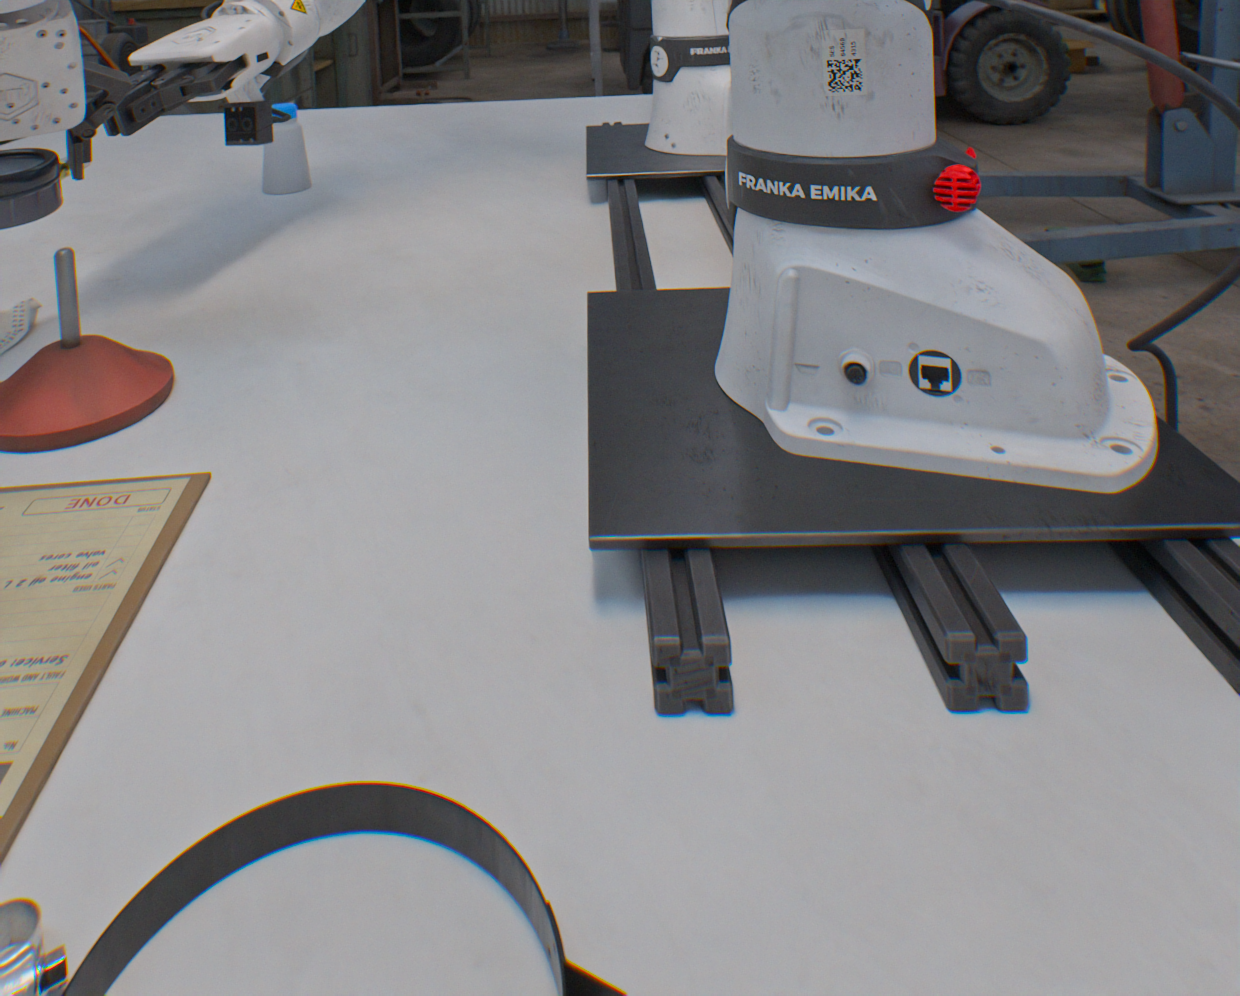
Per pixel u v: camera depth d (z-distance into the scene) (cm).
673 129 114.7
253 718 36.7
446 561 45.5
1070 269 270.7
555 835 31.2
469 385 63.9
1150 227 247.1
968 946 27.2
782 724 35.2
